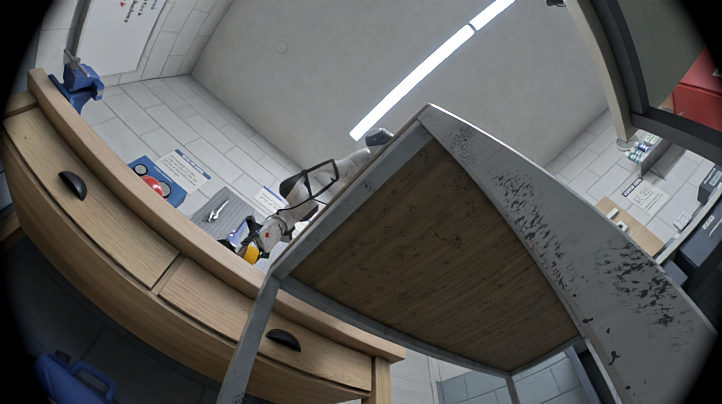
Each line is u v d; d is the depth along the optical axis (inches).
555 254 2.19
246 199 58.77
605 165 62.87
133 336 21.35
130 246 13.91
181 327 15.58
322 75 73.92
